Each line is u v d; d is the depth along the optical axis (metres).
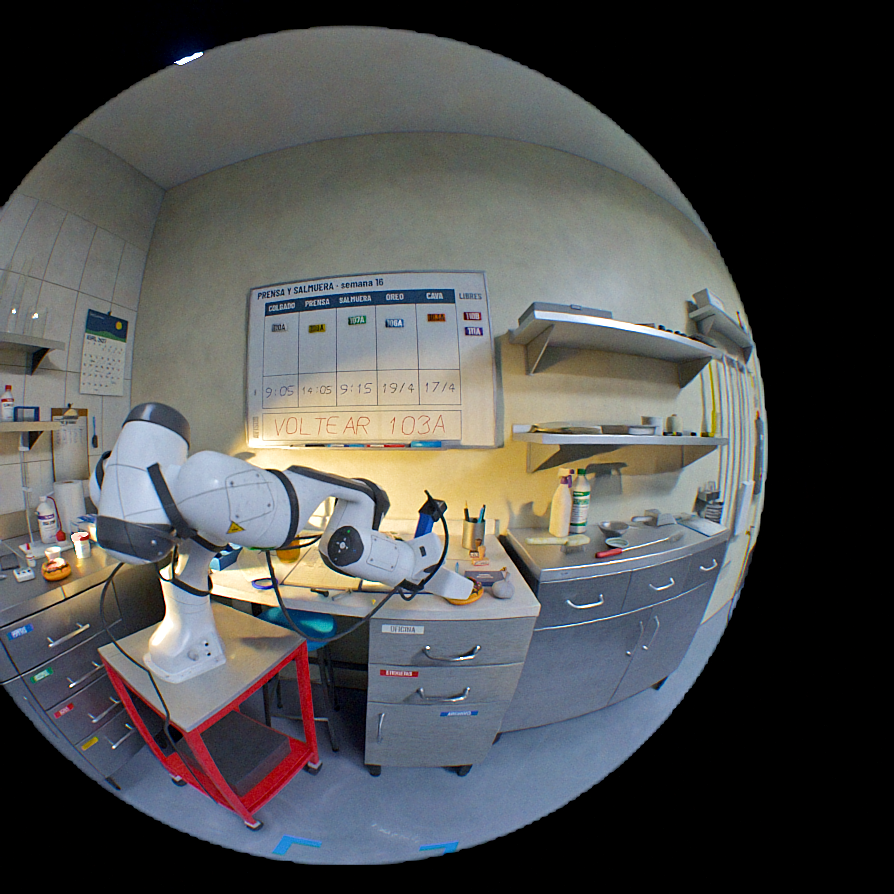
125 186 1.155
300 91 0.861
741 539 0.792
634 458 1.079
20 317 0.790
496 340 1.194
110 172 0.989
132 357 1.558
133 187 1.220
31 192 0.498
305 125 1.140
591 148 0.834
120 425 1.502
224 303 1.423
